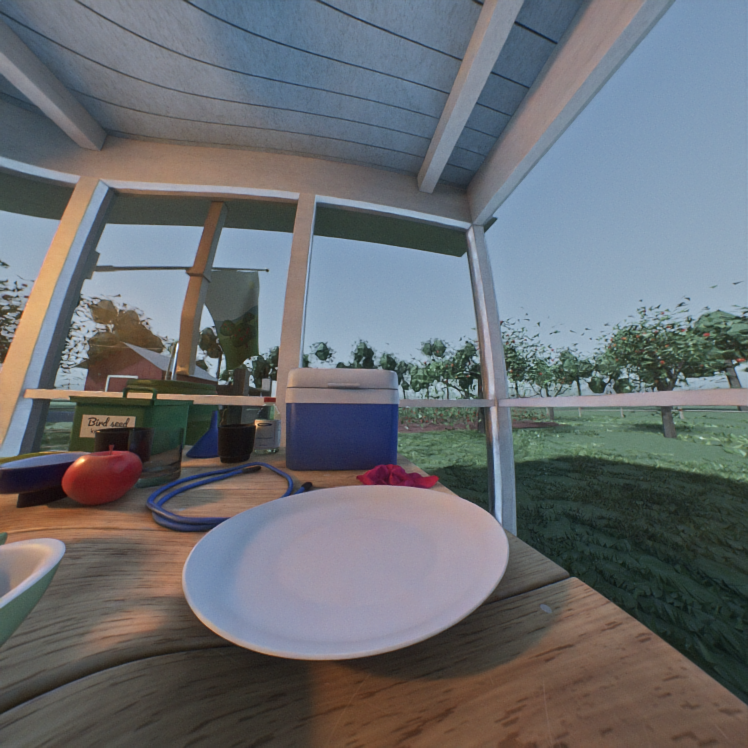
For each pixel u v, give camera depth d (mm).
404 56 623
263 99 727
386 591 121
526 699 69
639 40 476
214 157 879
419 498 237
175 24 570
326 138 891
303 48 604
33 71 635
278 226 1389
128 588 109
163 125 779
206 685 71
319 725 63
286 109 768
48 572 71
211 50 605
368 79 680
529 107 689
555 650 84
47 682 75
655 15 455
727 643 612
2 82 706
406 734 62
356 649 73
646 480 1904
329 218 1319
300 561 146
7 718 70
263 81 675
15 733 67
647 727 67
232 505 237
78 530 155
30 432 604
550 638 89
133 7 558
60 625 90
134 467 227
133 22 575
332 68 650
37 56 648
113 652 80
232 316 1516
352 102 752
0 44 599
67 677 76
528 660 81
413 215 1061
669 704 72
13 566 79
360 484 324
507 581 129
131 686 71
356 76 672
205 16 557
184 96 699
